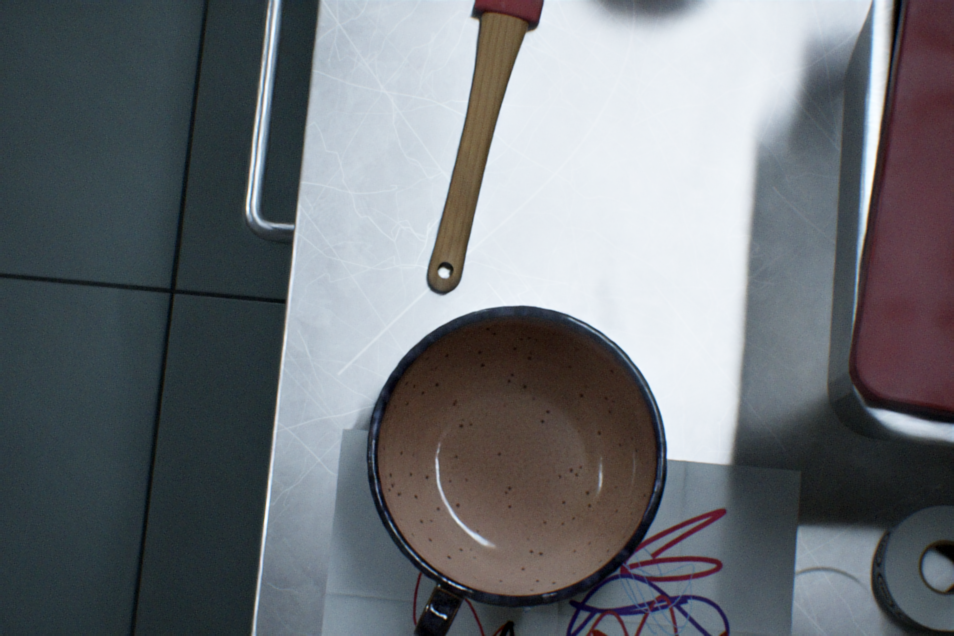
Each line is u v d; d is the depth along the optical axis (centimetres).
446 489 102.2
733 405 104.6
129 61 196.8
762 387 104.7
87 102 196.1
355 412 104.3
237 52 197.0
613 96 107.4
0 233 193.7
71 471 189.8
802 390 104.7
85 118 195.8
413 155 106.7
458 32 107.9
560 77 107.5
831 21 108.2
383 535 103.2
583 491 102.3
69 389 191.1
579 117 107.2
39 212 194.1
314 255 105.7
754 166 106.8
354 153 106.7
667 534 103.3
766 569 103.0
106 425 190.5
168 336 192.2
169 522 189.0
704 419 104.4
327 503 103.5
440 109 107.2
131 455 190.1
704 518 103.4
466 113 107.2
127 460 190.0
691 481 103.8
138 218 194.1
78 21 197.5
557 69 107.6
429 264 105.1
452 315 105.3
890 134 85.0
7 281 192.8
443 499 102.1
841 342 98.8
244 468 189.9
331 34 107.8
